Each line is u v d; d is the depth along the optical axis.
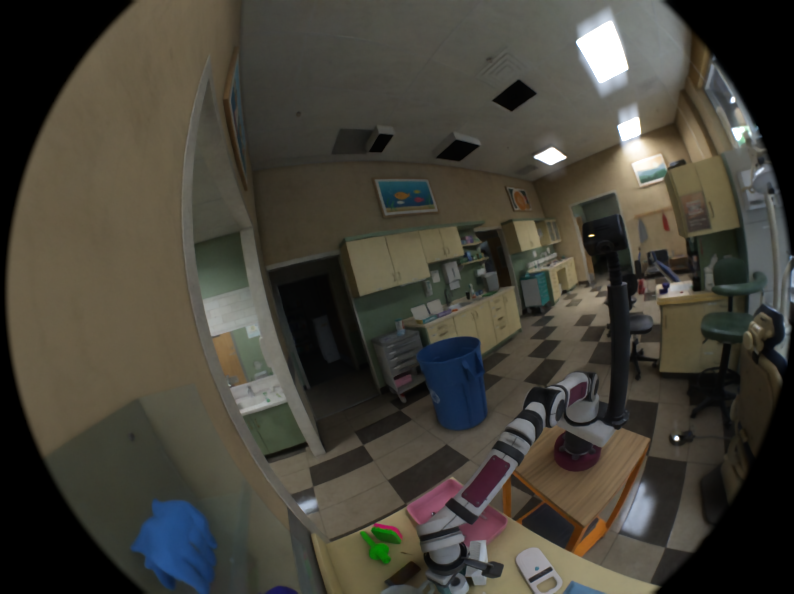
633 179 3.196
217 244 2.180
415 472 1.417
